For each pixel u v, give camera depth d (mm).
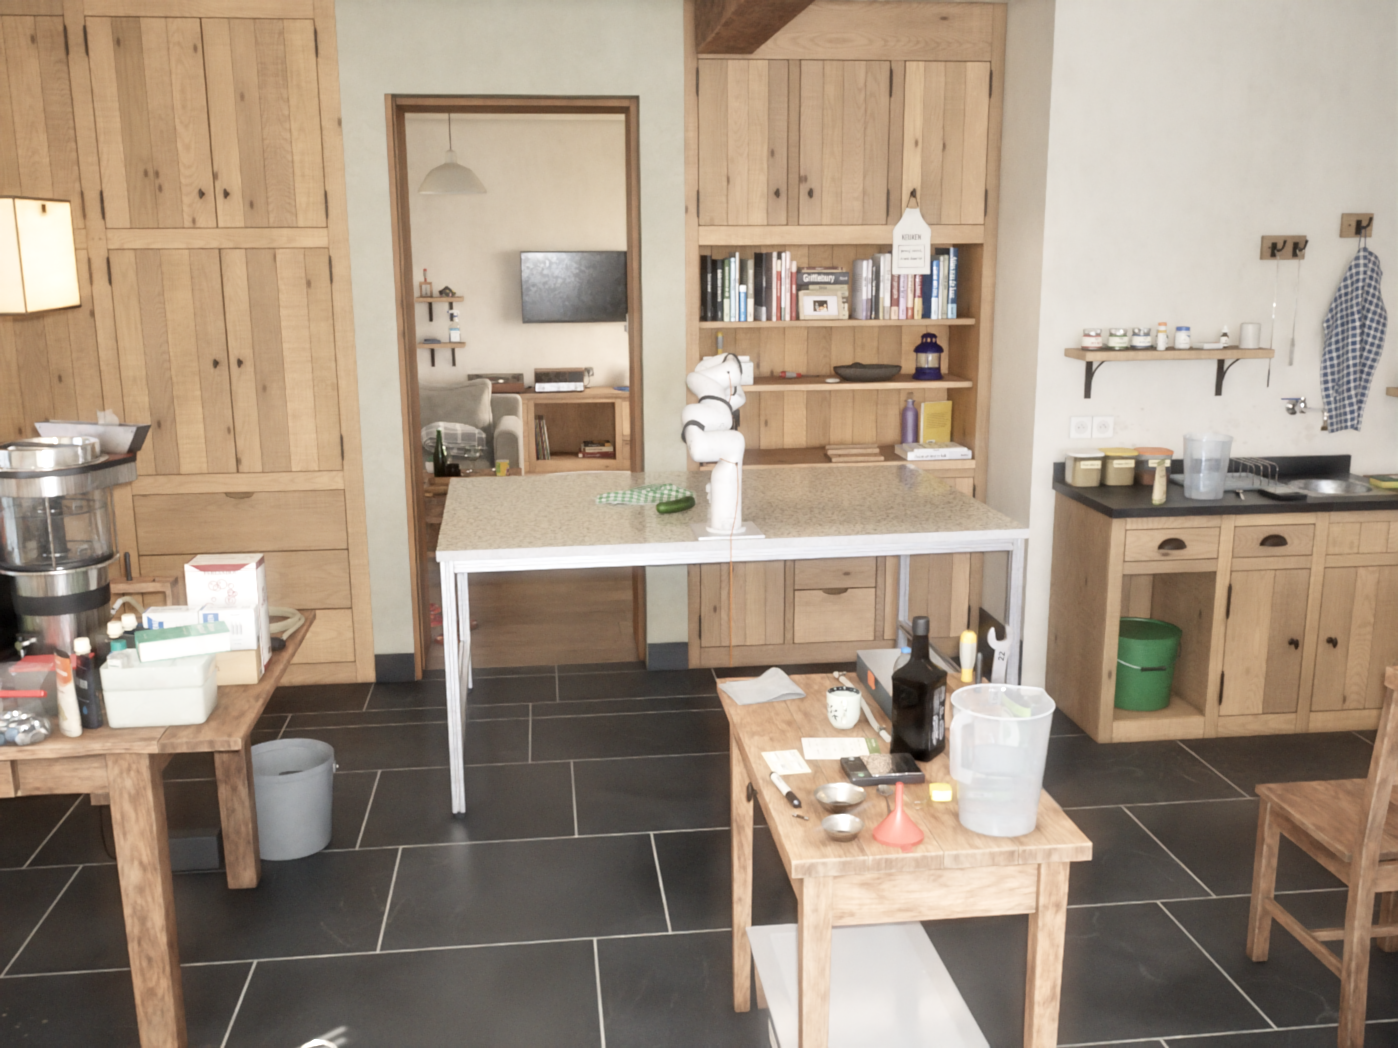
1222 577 4618
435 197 10080
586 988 3187
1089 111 4741
